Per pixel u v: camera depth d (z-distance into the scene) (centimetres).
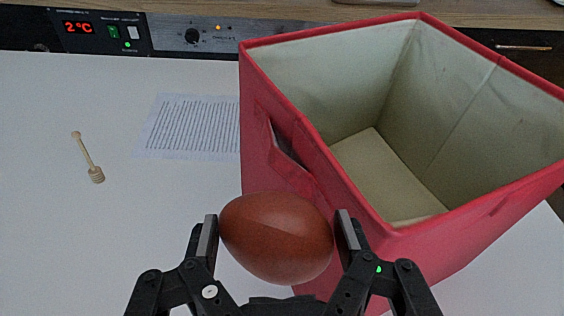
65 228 49.1
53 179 55.1
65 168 56.9
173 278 16.2
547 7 99.7
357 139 58.0
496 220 30.5
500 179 41.1
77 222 50.0
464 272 49.3
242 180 51.3
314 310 14.2
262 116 35.0
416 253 24.8
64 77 74.7
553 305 47.0
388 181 53.6
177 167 59.0
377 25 43.1
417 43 46.7
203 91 75.3
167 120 67.4
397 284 16.1
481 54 39.0
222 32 93.2
